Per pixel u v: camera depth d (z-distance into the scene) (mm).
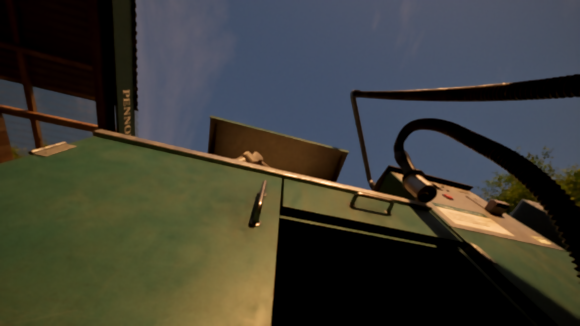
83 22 2009
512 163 537
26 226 301
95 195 390
